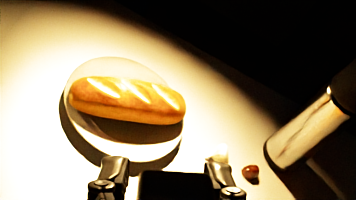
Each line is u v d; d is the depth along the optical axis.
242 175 0.959
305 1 2.013
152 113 0.864
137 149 0.871
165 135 0.908
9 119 0.808
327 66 1.674
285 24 2.110
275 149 0.972
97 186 0.234
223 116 1.004
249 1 2.067
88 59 0.925
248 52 2.255
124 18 1.006
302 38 1.683
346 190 1.059
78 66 0.883
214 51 2.176
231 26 2.173
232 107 1.025
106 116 0.851
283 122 1.068
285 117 1.077
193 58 1.038
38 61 0.878
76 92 0.824
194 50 1.049
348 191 1.061
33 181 0.780
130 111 0.848
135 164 0.870
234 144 0.984
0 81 0.830
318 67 1.652
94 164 0.837
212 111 0.997
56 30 0.923
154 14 2.121
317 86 1.608
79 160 0.829
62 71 0.890
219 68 1.057
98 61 0.910
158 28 1.033
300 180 1.017
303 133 0.913
